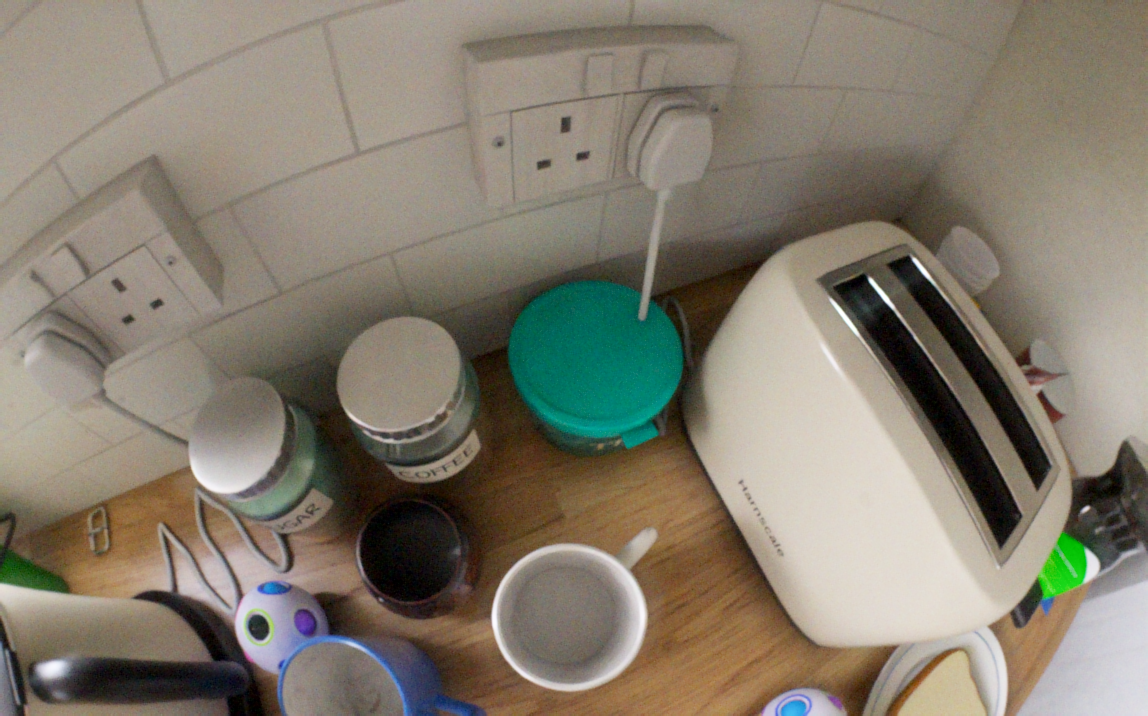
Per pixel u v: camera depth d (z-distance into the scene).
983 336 0.219
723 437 0.310
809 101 0.305
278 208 0.202
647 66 0.194
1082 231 0.310
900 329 0.220
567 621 0.293
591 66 0.184
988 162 0.409
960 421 0.194
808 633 0.277
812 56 0.264
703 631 0.299
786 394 0.234
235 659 0.234
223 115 0.147
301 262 0.237
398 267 0.280
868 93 0.319
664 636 0.296
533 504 0.343
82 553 0.251
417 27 0.163
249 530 0.305
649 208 0.342
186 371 0.247
